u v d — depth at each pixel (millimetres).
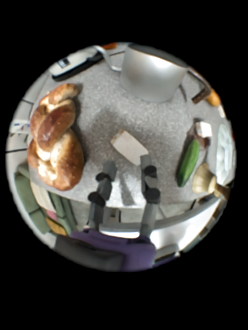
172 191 164
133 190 165
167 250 130
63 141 116
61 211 772
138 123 150
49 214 742
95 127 152
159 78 73
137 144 131
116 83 139
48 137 90
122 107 147
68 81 136
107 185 94
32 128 85
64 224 772
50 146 100
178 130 148
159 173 159
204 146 148
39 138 82
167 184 162
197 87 122
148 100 137
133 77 92
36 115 83
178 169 157
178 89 133
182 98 137
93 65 128
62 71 95
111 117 149
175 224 141
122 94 143
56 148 111
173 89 95
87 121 151
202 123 120
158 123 148
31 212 512
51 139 95
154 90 104
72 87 100
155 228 146
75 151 122
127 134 130
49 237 722
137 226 164
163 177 160
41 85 135
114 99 145
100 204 82
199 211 147
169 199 166
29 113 152
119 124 151
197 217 138
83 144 157
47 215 766
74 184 123
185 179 131
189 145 137
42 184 173
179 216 167
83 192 169
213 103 98
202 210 143
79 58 76
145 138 152
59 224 780
